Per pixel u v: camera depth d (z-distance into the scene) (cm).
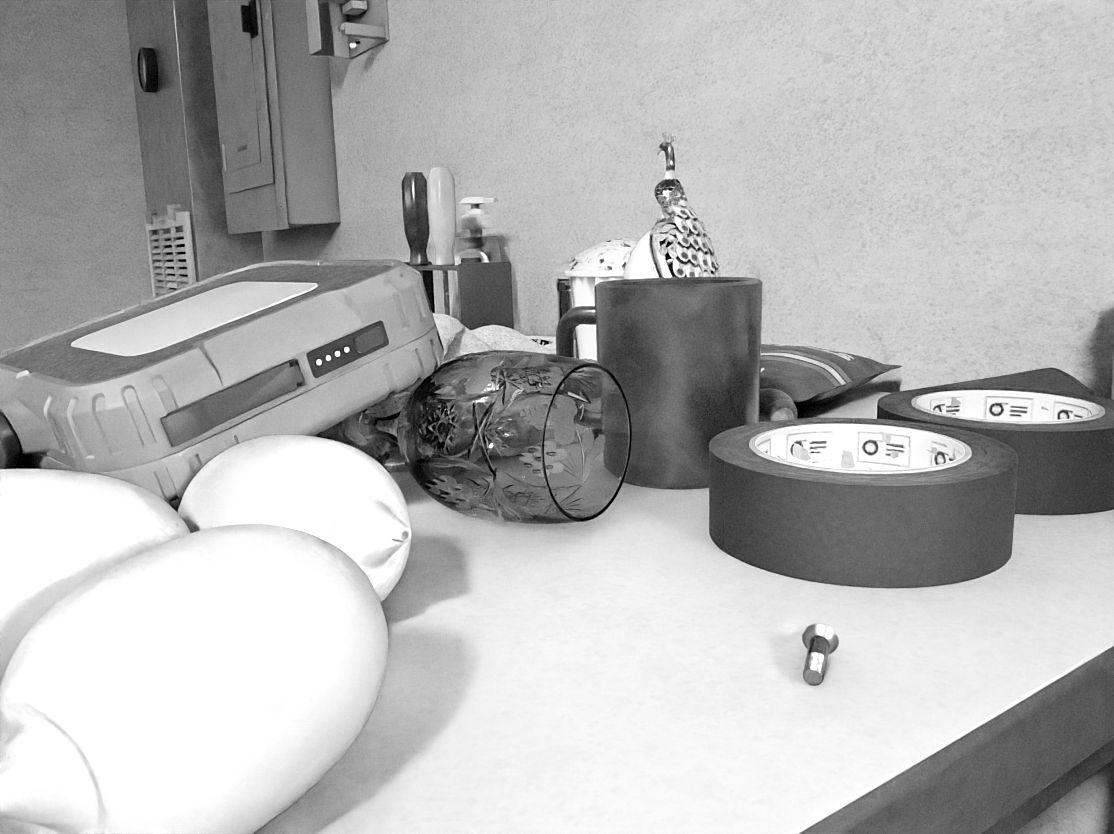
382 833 18.1
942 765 20.2
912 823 19.8
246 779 15.5
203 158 187.9
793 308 76.6
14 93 210.9
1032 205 58.8
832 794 19.0
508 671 24.9
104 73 221.1
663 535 35.9
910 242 66.6
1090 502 36.7
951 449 35.0
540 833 18.0
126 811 14.5
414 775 20.1
